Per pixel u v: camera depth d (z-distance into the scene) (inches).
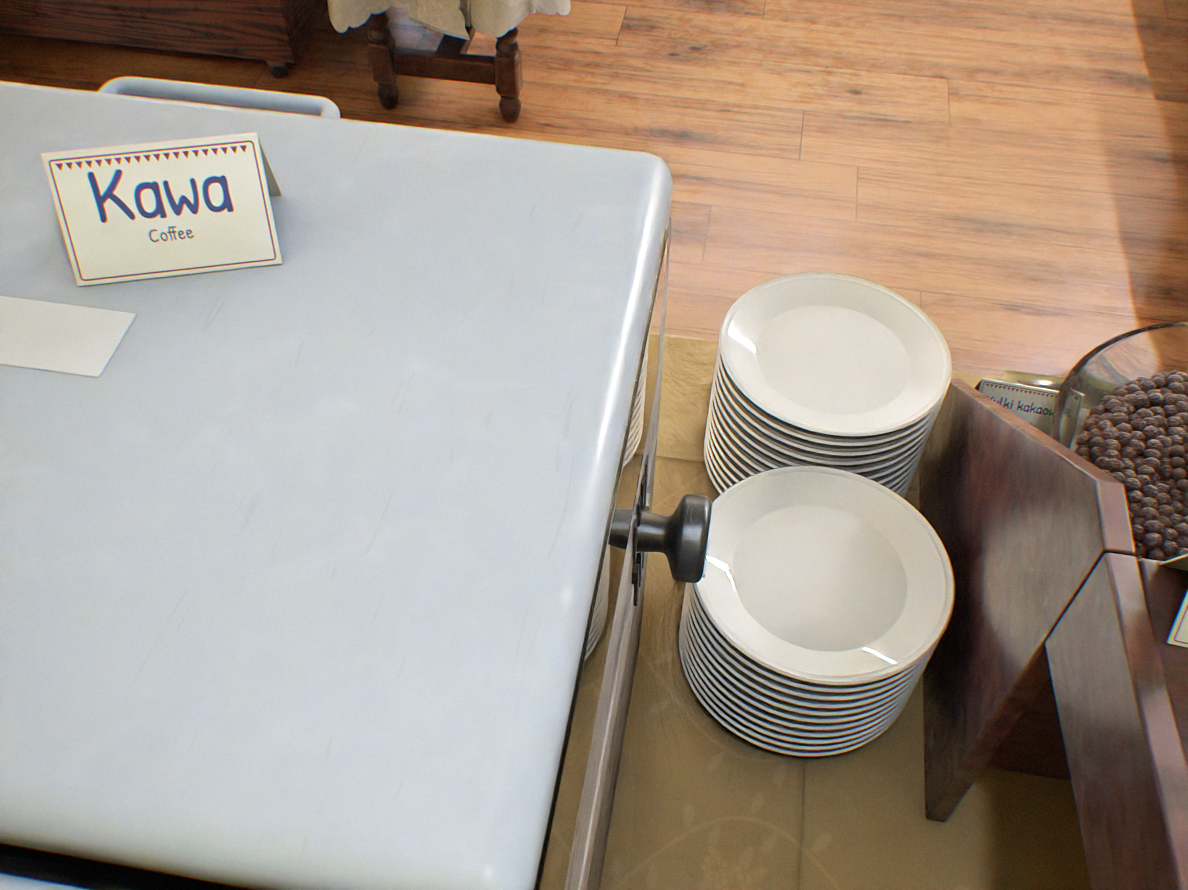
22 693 11.28
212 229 15.03
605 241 15.76
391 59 95.90
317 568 12.25
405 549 12.42
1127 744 16.99
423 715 11.16
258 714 11.15
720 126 98.92
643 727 30.52
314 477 13.05
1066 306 84.58
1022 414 32.99
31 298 14.94
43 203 16.20
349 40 107.36
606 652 17.23
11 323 14.60
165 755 10.87
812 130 98.64
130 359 14.24
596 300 14.99
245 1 94.69
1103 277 86.68
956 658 27.99
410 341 14.48
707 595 27.59
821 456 30.93
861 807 29.14
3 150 17.00
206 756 10.87
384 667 11.49
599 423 13.68
